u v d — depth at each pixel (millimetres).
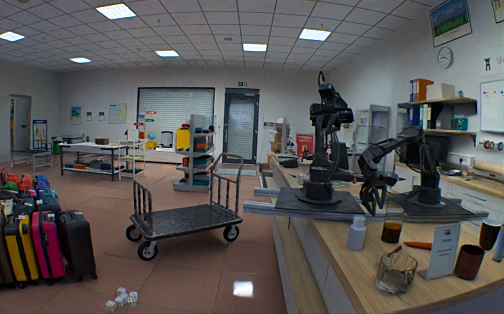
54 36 4475
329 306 755
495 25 1572
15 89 6239
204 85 8463
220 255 2467
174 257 2345
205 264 2267
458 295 415
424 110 2801
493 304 425
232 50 6405
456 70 2382
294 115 8431
